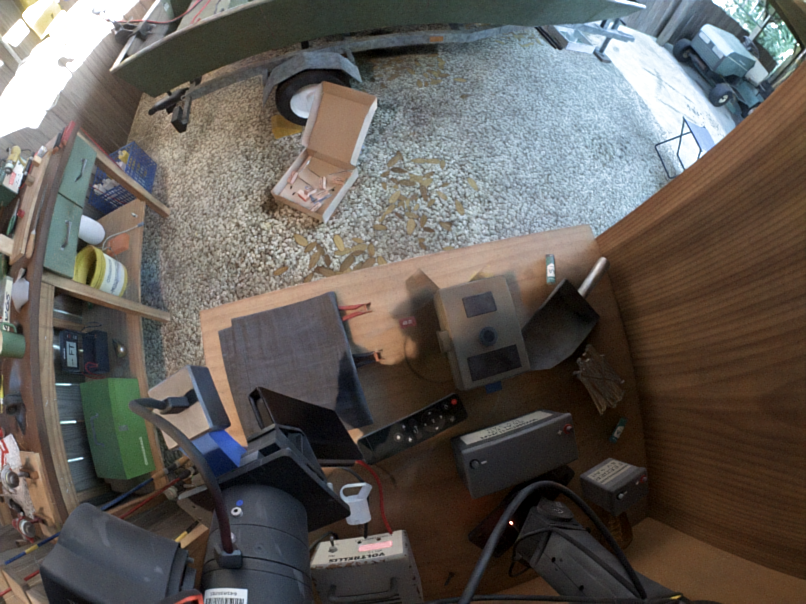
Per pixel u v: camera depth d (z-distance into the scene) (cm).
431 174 152.8
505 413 44.0
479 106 163.9
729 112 189.1
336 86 124.7
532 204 149.6
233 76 129.7
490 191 150.9
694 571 18.4
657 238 34.7
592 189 152.4
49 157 64.2
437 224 147.0
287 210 149.4
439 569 38.6
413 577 31.4
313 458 24.2
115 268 111.5
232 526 12.8
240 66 177.6
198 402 15.5
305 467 16.8
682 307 32.1
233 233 147.5
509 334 40.8
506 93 167.1
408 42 137.2
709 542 21.1
